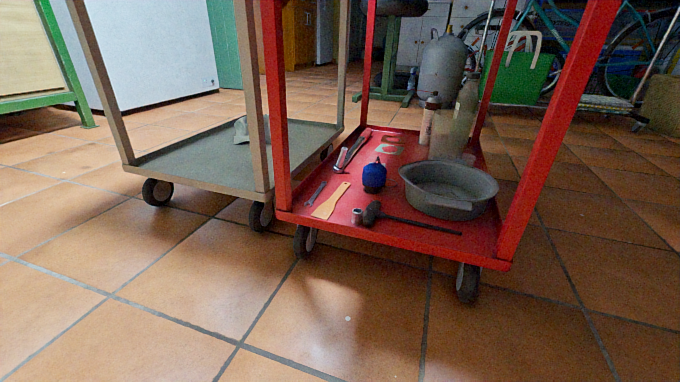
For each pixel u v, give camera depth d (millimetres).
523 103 1906
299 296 603
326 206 662
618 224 875
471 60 2701
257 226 742
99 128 1508
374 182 709
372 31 1021
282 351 499
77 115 1702
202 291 606
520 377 473
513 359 499
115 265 663
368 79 1098
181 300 585
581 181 1129
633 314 589
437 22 3787
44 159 1153
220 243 741
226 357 487
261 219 748
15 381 445
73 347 494
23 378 449
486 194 689
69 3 613
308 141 1061
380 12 1912
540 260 723
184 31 1956
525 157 1335
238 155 926
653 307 606
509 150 1410
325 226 593
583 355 509
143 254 697
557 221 878
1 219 801
